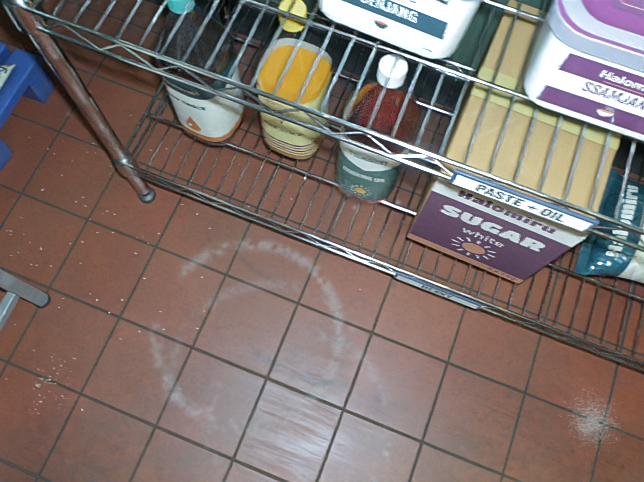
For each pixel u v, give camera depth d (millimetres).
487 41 1021
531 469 1012
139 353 1057
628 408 1050
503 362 1070
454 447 1020
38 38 673
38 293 1036
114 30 1278
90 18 1286
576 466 1016
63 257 1111
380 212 1158
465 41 1042
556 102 576
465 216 802
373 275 1116
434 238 917
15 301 983
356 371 1058
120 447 1005
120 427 1016
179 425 1020
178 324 1076
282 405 1035
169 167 1176
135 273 1105
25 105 1213
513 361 1071
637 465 1019
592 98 550
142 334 1068
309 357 1063
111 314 1078
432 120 1228
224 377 1048
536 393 1054
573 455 1021
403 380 1055
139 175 1017
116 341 1063
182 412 1027
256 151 1193
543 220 722
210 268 1112
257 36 1268
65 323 1071
